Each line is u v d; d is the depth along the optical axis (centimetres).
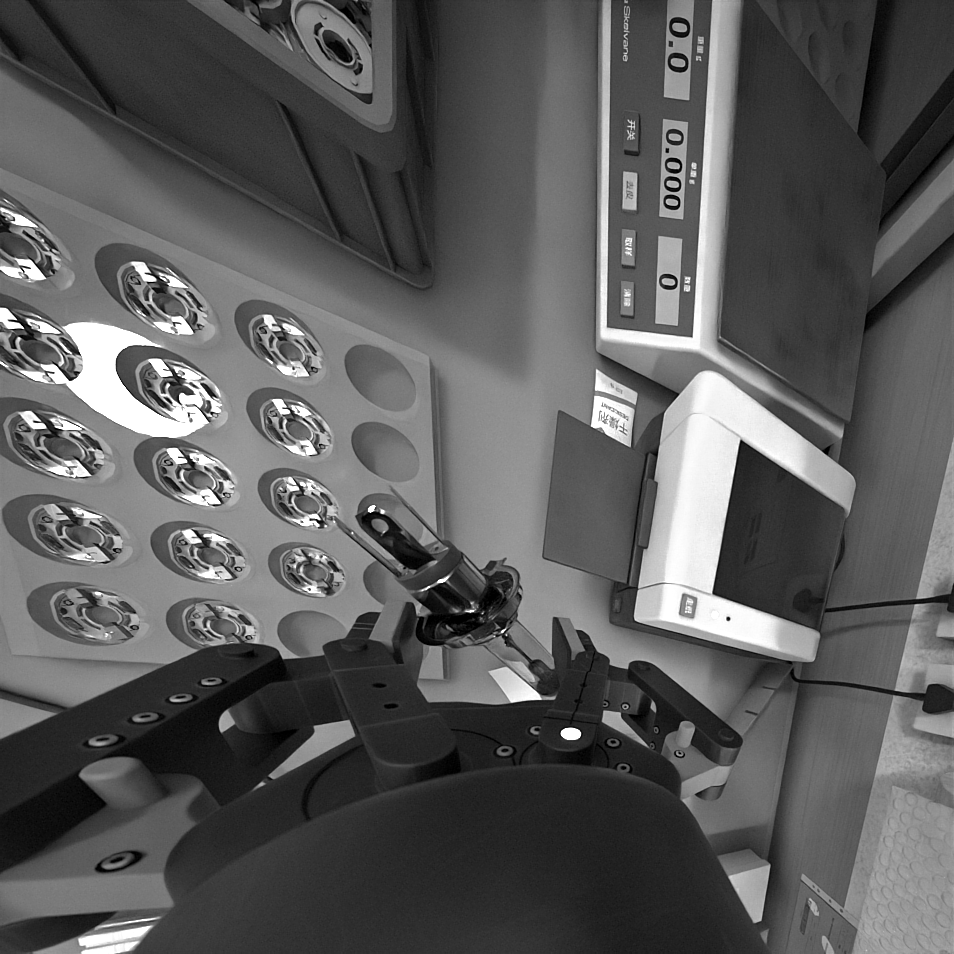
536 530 36.1
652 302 32.1
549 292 32.4
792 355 36.7
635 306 32.2
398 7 18.8
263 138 20.6
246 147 21.1
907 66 50.1
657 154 29.9
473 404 31.5
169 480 24.1
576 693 9.5
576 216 32.1
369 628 10.9
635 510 33.7
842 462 59.0
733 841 61.2
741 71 28.7
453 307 29.5
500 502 34.1
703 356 33.7
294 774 6.0
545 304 32.4
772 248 33.2
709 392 26.6
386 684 7.7
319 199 22.7
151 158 21.6
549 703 9.9
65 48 18.0
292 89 18.0
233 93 18.9
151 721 5.9
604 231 31.0
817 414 41.2
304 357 25.9
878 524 52.9
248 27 16.5
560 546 31.2
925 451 46.9
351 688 7.2
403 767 5.8
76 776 5.0
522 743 8.2
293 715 8.6
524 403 33.3
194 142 21.3
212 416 24.6
